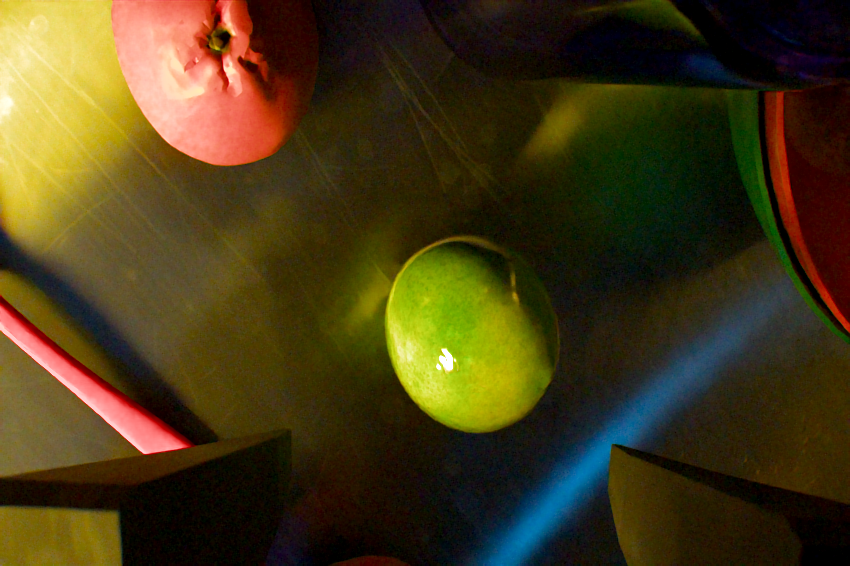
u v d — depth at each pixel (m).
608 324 0.314
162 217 0.260
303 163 0.270
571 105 0.293
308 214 0.273
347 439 0.293
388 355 0.291
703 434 0.337
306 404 0.285
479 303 0.240
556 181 0.297
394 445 0.298
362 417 0.293
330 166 0.273
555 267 0.303
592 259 0.307
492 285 0.242
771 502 0.123
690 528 0.141
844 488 0.364
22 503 0.108
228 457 0.145
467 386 0.241
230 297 0.271
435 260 0.251
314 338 0.282
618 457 0.179
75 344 0.260
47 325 0.256
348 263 0.281
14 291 0.252
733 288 0.328
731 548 0.127
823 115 0.301
